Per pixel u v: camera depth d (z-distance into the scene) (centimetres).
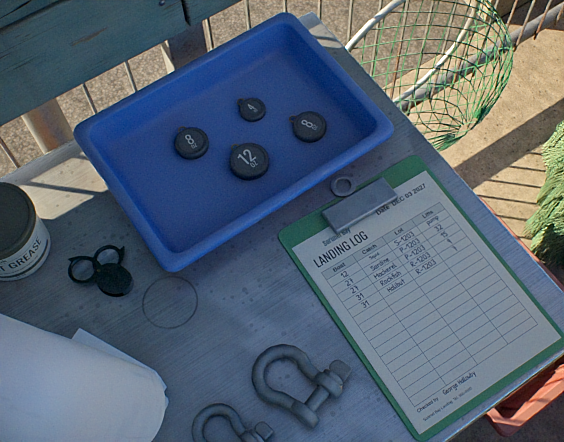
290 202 101.3
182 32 107.7
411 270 96.3
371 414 88.8
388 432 87.9
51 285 96.1
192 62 105.5
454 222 99.4
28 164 104.0
